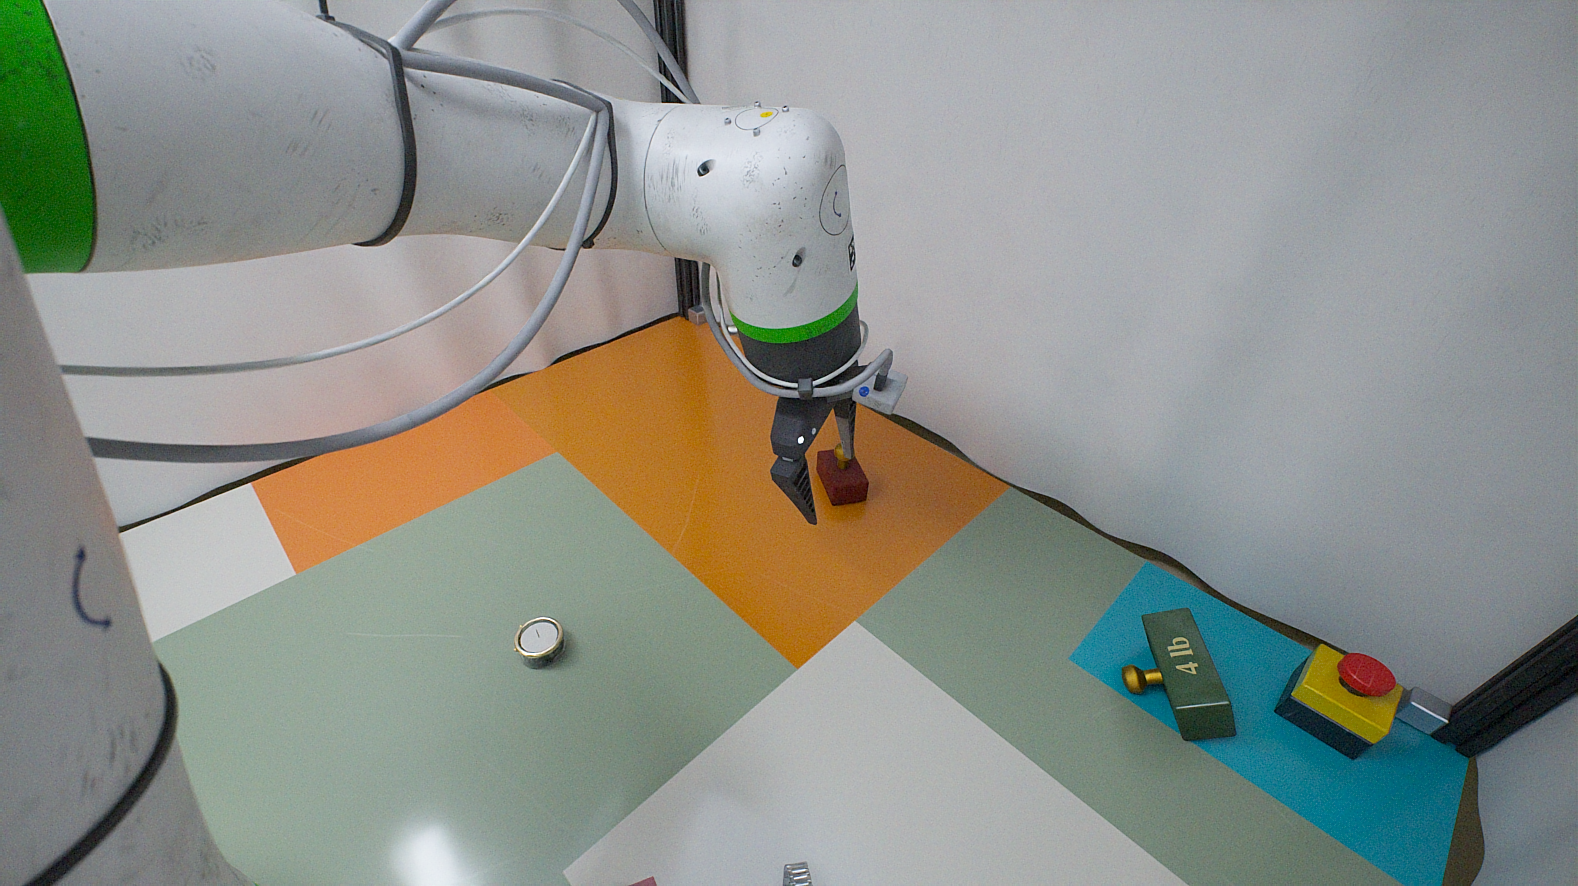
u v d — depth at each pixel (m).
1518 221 0.469
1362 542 0.638
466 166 0.338
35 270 0.235
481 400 1.052
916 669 0.678
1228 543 0.733
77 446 0.126
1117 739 0.621
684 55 1.014
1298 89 0.522
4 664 0.111
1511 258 0.480
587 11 0.919
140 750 0.146
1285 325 0.609
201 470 0.861
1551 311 0.482
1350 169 0.527
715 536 0.823
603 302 1.161
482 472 0.914
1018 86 0.684
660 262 1.214
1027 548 0.812
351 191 0.291
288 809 0.565
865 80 0.795
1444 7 0.455
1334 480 0.625
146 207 0.232
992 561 0.795
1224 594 0.757
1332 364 0.593
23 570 0.112
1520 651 0.579
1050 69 0.653
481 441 0.969
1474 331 0.512
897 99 0.782
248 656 0.682
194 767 0.592
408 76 0.311
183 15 0.227
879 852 0.543
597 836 0.551
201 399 0.820
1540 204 0.459
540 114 0.373
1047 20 0.637
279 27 0.258
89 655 0.127
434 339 0.976
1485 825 0.561
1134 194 0.642
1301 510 0.657
